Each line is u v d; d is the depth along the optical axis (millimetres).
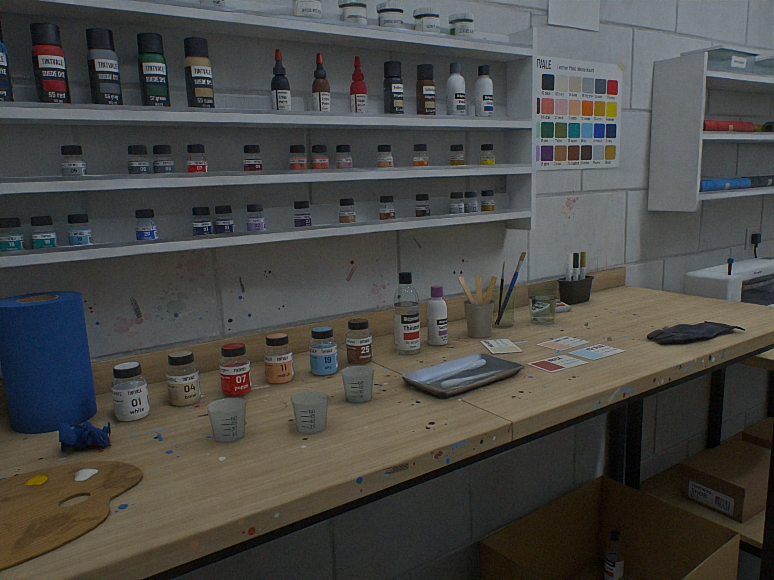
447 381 1034
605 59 1742
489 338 1361
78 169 969
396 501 1531
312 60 1241
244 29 1105
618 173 1846
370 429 893
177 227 1124
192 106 1059
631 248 1936
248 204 1149
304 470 774
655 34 1854
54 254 949
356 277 1373
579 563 1916
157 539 635
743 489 1826
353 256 1361
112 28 1031
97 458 831
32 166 994
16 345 896
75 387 945
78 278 1055
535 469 1820
